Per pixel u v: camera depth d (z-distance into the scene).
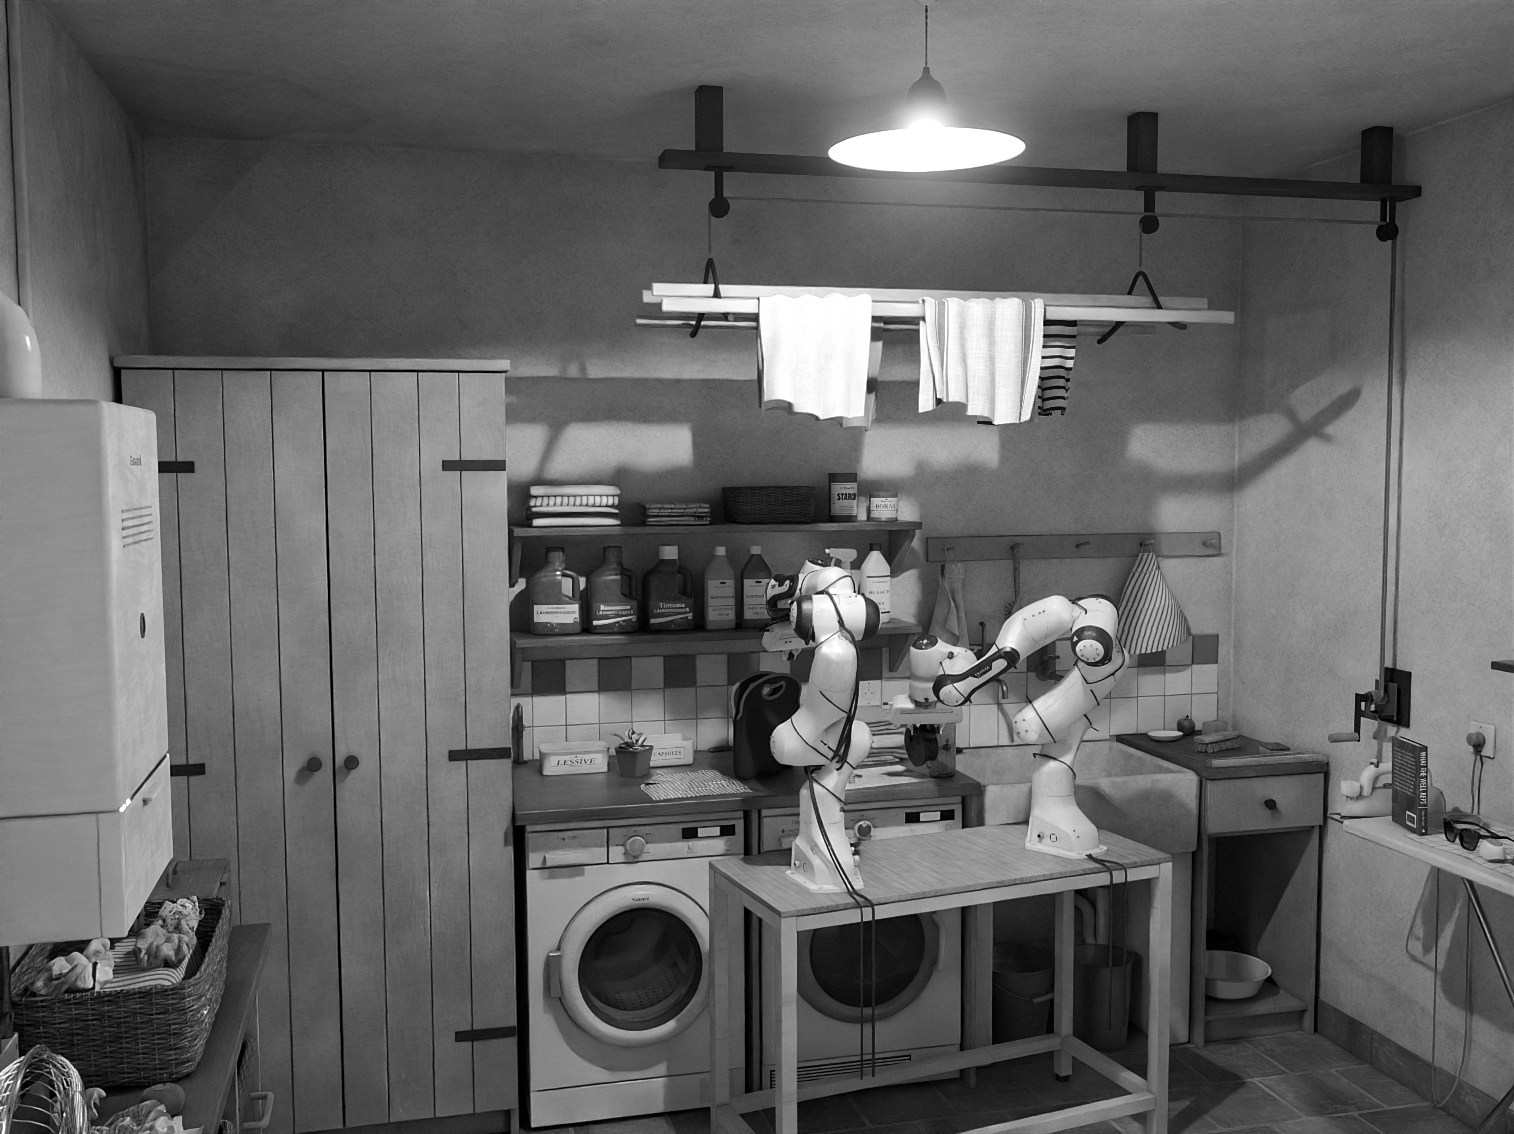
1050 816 3.711
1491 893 3.723
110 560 1.855
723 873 3.543
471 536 3.620
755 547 4.273
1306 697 4.469
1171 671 4.800
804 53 3.164
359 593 3.563
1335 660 4.326
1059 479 4.659
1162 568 4.774
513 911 3.717
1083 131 3.927
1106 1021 4.290
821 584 3.428
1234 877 4.792
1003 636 3.609
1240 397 4.781
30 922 1.859
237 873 3.541
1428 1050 3.969
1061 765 3.718
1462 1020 3.837
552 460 4.253
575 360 4.248
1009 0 2.809
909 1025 4.039
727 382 4.365
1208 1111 3.904
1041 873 3.507
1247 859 4.715
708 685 4.412
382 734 3.602
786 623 3.903
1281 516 4.574
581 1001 3.756
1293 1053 4.282
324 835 3.585
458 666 3.636
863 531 4.507
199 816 3.509
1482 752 3.728
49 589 1.835
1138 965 4.458
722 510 4.391
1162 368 4.720
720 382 4.360
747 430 4.392
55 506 1.829
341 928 3.613
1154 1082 3.699
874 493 4.344
